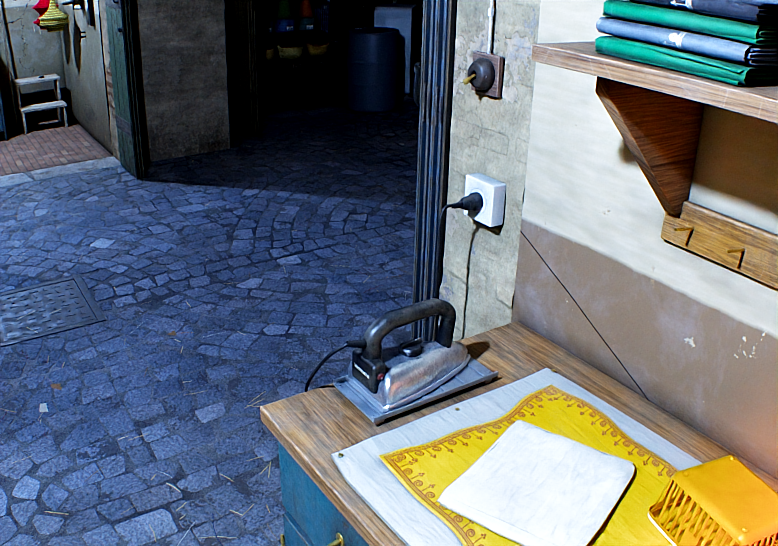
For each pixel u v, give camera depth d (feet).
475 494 3.218
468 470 3.367
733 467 3.008
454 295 5.402
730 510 2.763
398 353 3.973
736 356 3.488
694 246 3.508
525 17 4.178
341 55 29.835
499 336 4.640
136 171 15.962
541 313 4.643
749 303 3.364
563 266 4.384
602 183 3.980
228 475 7.484
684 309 3.702
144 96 16.618
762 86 2.369
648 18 2.549
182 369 9.264
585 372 4.275
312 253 12.623
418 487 3.307
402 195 15.366
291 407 3.914
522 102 4.355
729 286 3.440
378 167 17.102
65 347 9.639
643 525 3.084
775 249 3.134
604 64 2.695
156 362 9.386
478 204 4.679
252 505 7.093
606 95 2.922
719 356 3.575
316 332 10.213
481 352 4.462
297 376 9.203
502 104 4.514
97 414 8.332
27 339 9.789
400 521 3.129
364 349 3.790
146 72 16.426
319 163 17.318
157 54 16.397
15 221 13.778
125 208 14.454
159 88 16.736
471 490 3.238
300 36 22.276
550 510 3.125
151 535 6.662
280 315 10.608
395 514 3.168
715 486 2.896
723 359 3.558
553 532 3.000
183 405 8.564
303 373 9.266
